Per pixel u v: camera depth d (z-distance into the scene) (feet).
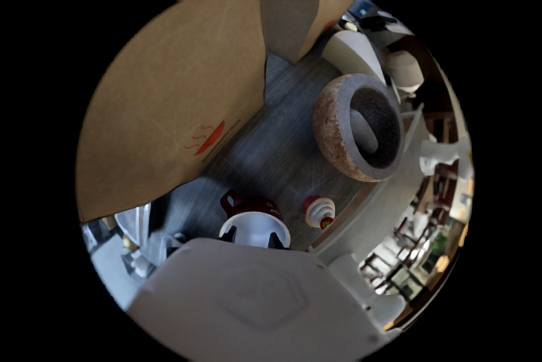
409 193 1.390
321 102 0.405
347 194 0.829
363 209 1.322
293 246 0.893
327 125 0.402
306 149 0.716
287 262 0.199
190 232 0.776
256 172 0.719
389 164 0.436
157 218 0.719
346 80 0.326
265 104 0.628
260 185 0.741
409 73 0.343
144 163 0.189
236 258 0.179
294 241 0.880
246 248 0.226
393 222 1.484
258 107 0.578
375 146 0.489
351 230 1.337
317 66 0.584
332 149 0.442
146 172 0.212
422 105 1.749
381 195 1.270
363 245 1.478
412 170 1.277
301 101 0.641
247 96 0.382
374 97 0.404
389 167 0.433
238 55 0.180
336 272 1.307
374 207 1.300
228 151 0.672
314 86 0.621
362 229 1.369
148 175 0.226
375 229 1.425
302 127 0.681
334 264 1.406
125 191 0.168
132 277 1.277
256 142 0.677
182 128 0.233
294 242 0.882
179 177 0.429
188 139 0.288
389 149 0.475
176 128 0.216
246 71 0.242
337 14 0.216
